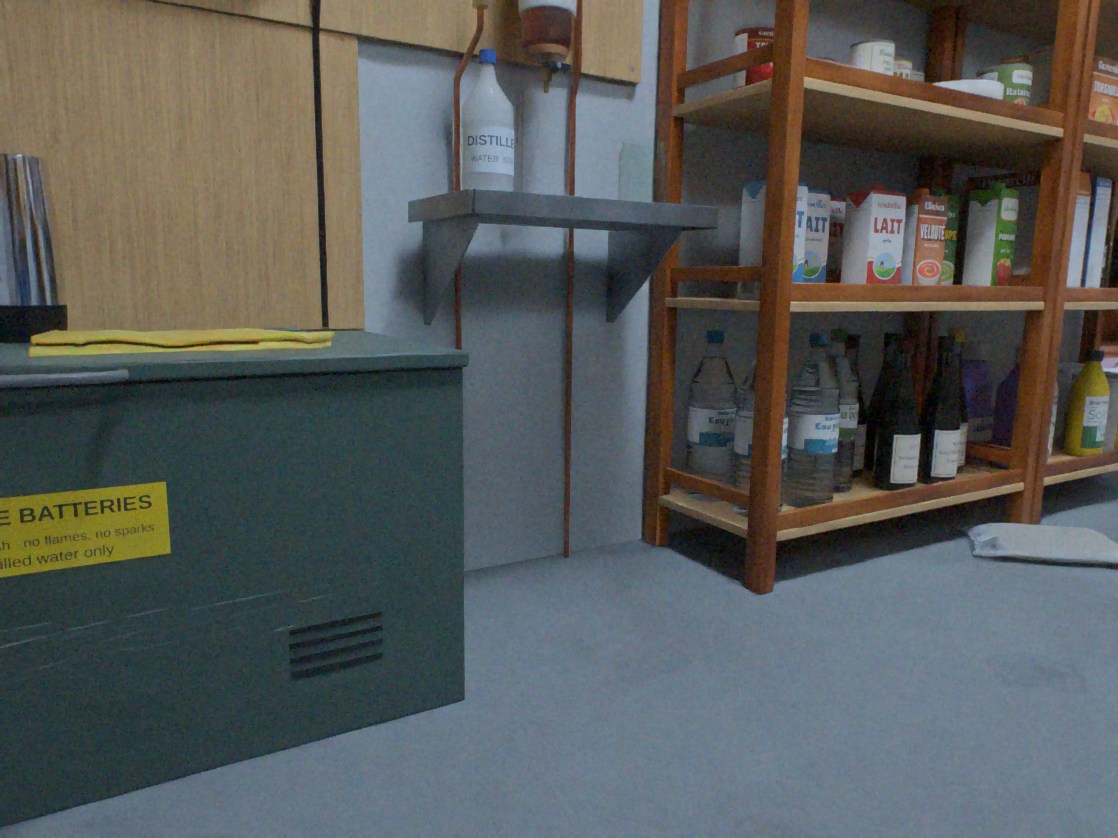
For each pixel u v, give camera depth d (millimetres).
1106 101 1743
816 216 1421
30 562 710
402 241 1248
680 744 878
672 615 1219
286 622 836
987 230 1610
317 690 865
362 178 1202
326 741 874
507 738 884
